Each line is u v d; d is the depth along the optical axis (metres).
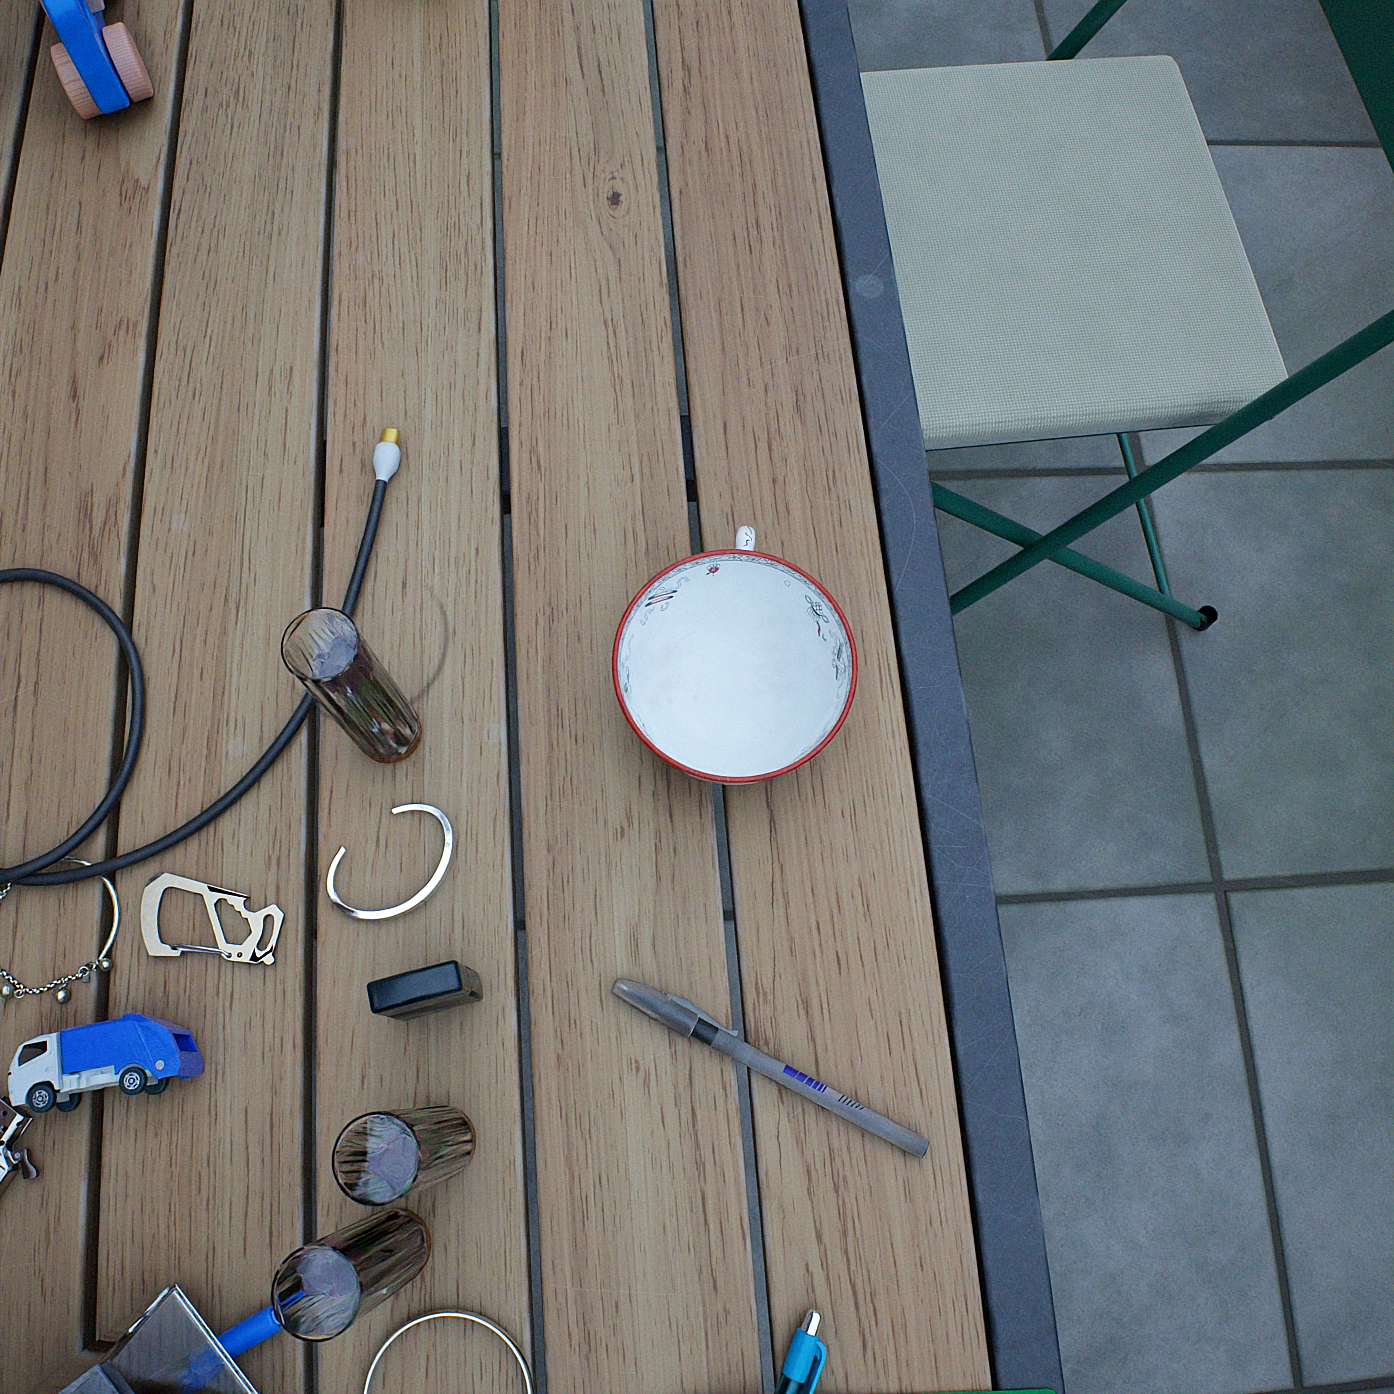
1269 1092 1.187
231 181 0.639
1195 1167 1.164
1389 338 0.739
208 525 0.573
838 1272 0.472
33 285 0.616
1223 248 0.917
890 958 0.512
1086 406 0.870
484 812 0.531
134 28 0.675
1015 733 1.306
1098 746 1.302
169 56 0.667
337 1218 0.477
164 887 0.515
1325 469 1.415
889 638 0.558
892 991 0.507
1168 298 0.901
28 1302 0.463
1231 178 1.553
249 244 0.625
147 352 0.608
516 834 1.266
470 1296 0.468
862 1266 0.473
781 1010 0.504
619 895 0.519
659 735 0.517
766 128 0.653
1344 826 1.277
